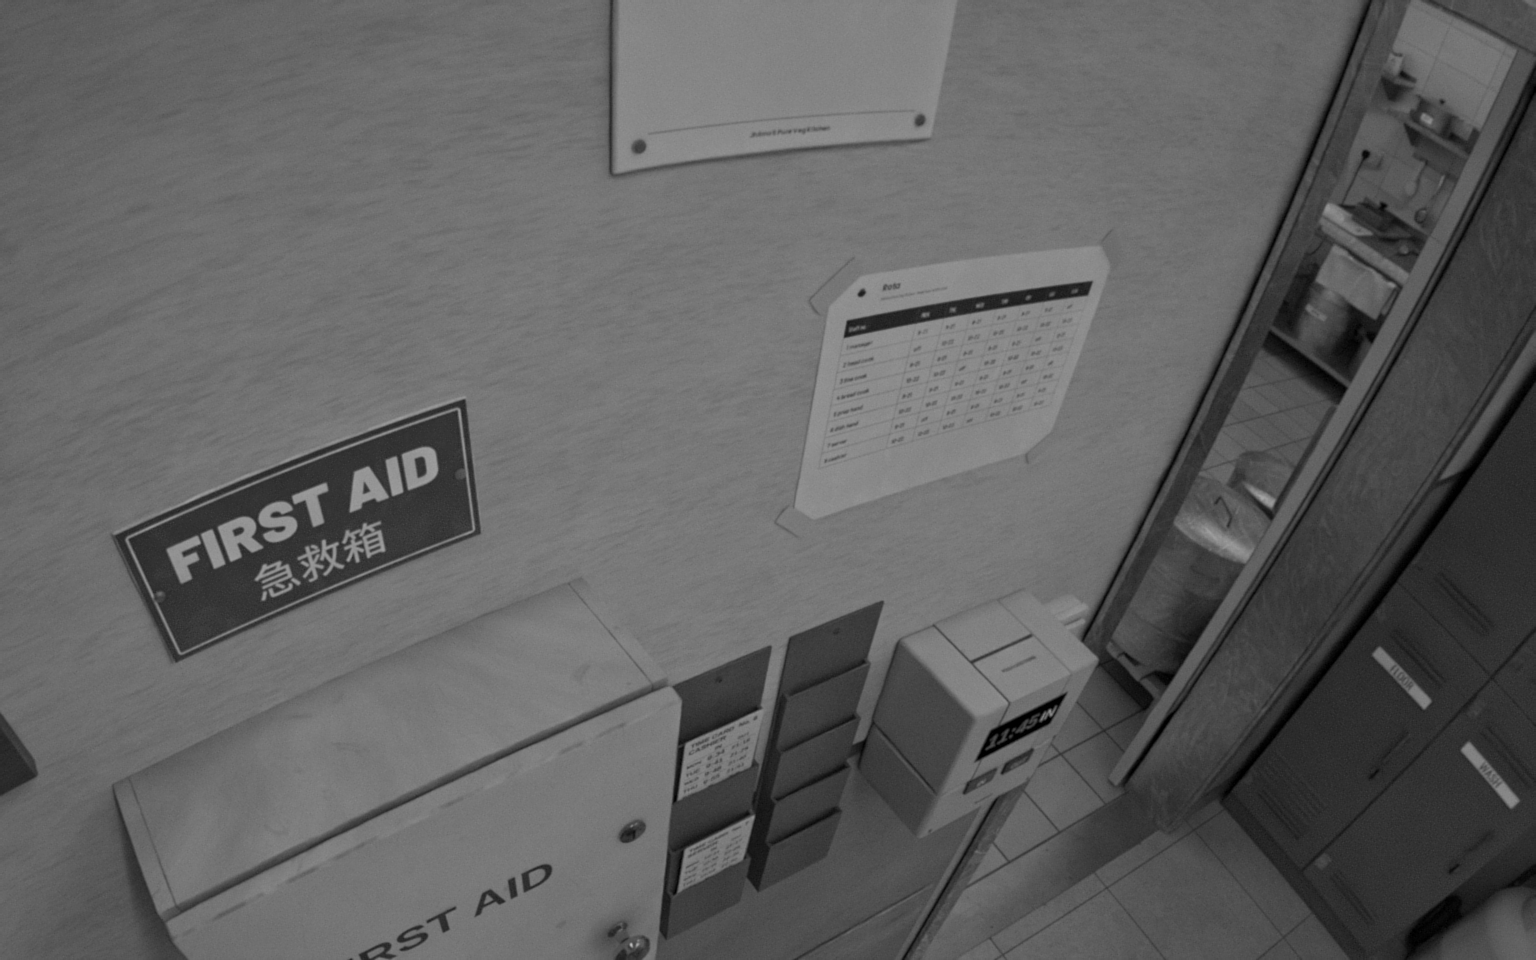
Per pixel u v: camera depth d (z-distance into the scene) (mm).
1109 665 2805
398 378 454
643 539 650
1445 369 1218
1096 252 590
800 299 529
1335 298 3431
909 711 980
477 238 406
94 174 292
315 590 540
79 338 348
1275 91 494
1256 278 692
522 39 325
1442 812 1874
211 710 575
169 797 570
